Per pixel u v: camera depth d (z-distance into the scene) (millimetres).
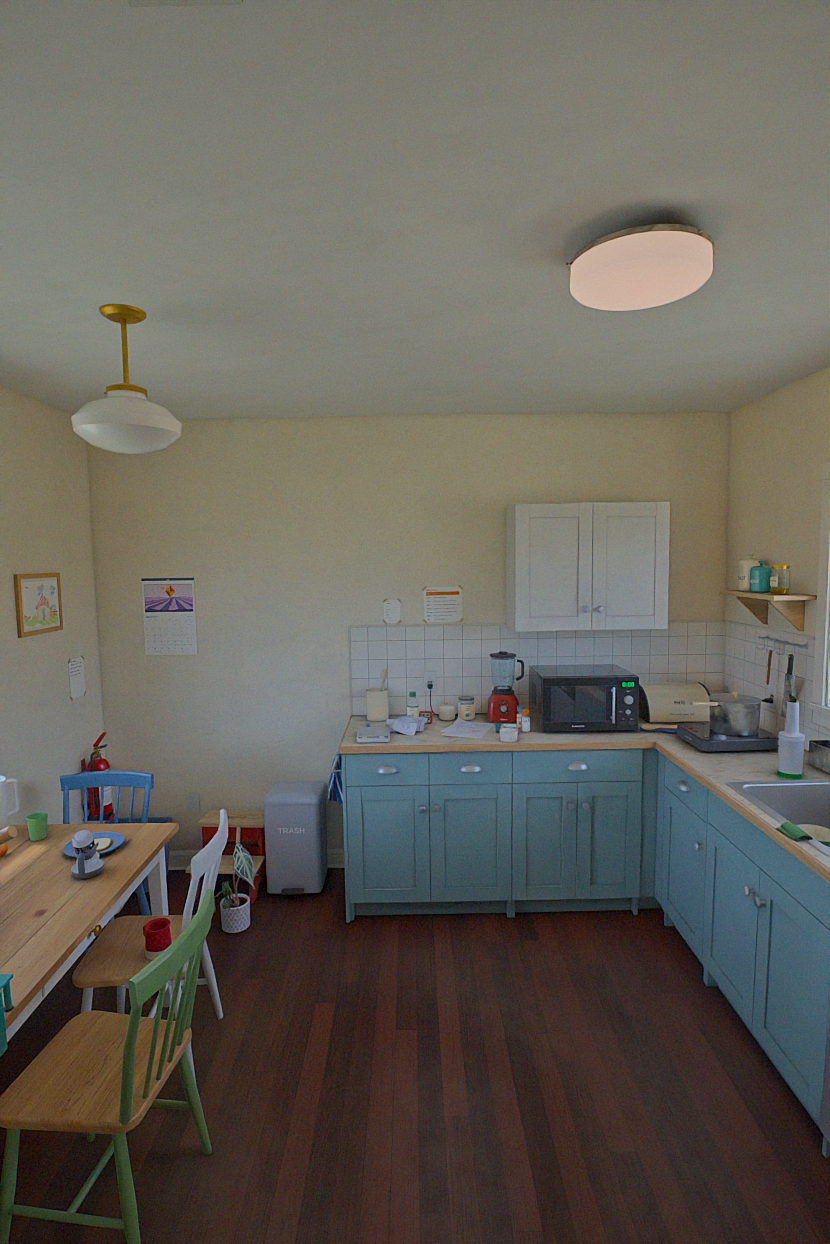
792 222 1502
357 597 3599
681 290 1637
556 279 1811
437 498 3549
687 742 3023
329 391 2987
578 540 3264
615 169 1292
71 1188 1795
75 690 3356
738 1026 2397
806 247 1626
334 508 3551
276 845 3387
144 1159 1887
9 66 987
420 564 3584
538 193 1377
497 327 2187
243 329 2167
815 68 1016
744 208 1441
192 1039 2378
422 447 3523
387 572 3587
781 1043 2064
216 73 1016
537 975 2725
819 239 1584
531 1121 2006
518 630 3300
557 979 2696
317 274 1758
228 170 1276
